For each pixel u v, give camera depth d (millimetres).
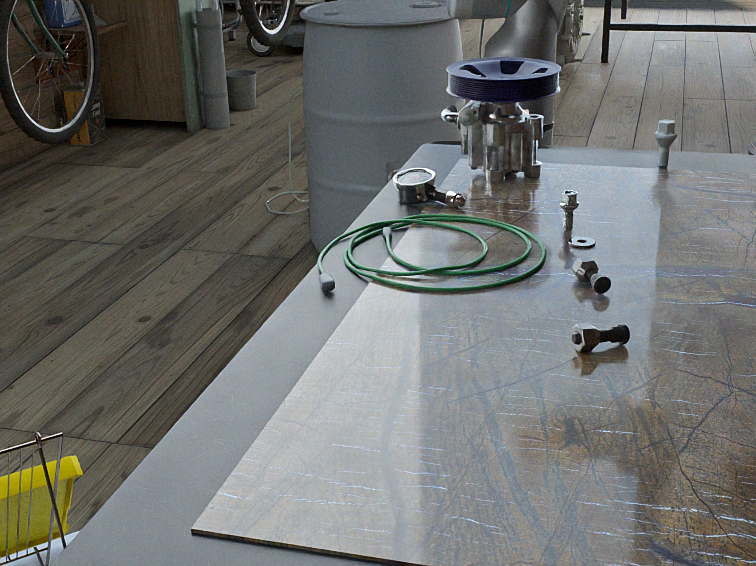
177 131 4661
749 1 7877
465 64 1400
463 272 1083
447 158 1503
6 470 2123
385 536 678
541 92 1317
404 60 2813
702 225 1207
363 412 827
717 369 880
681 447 768
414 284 1066
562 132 4483
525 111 1438
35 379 2489
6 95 3623
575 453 764
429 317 990
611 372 879
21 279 3078
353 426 807
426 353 920
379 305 1019
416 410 828
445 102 2918
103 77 4637
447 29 2876
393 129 2873
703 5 7757
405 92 2840
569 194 1178
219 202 3706
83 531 696
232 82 4932
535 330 958
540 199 1310
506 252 1143
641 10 7619
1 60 3573
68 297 2943
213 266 3137
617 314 986
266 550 672
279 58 6228
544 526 684
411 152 2909
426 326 972
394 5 3035
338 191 2984
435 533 679
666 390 848
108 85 4646
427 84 2858
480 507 705
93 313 2836
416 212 1285
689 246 1146
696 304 1003
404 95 2842
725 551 656
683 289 1037
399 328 969
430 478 738
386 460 761
